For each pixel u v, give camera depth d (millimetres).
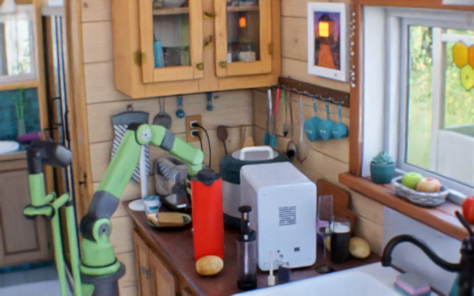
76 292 1860
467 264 1653
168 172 2708
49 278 4252
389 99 2211
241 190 2288
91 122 2743
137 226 2880
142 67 2457
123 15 2486
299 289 1997
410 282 1886
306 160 2625
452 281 1873
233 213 2463
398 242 1630
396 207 2019
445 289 1906
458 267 1664
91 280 2013
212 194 2113
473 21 1787
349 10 2198
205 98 2932
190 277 2094
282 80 2692
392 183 2043
